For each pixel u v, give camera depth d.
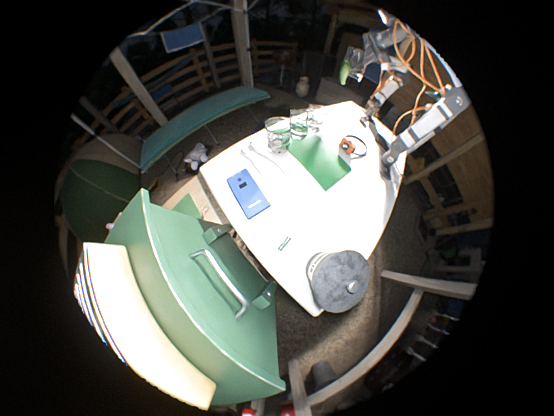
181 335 0.059
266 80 2.363
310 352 0.532
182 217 0.235
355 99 1.199
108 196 0.516
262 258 0.246
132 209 0.113
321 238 0.263
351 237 0.263
